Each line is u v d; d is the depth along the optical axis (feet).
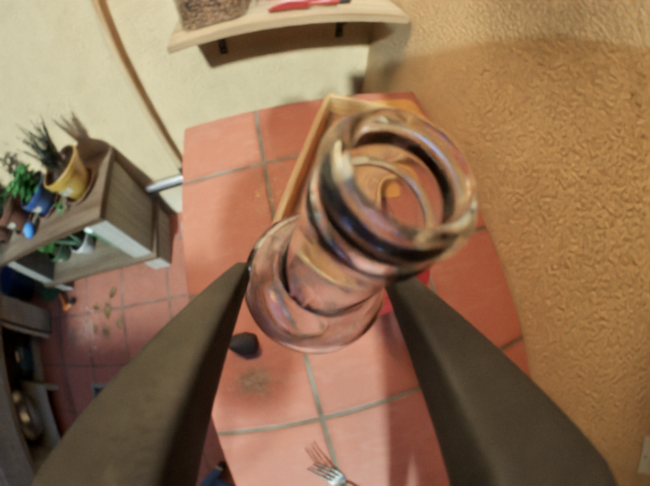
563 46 0.544
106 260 3.385
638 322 0.437
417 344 0.204
